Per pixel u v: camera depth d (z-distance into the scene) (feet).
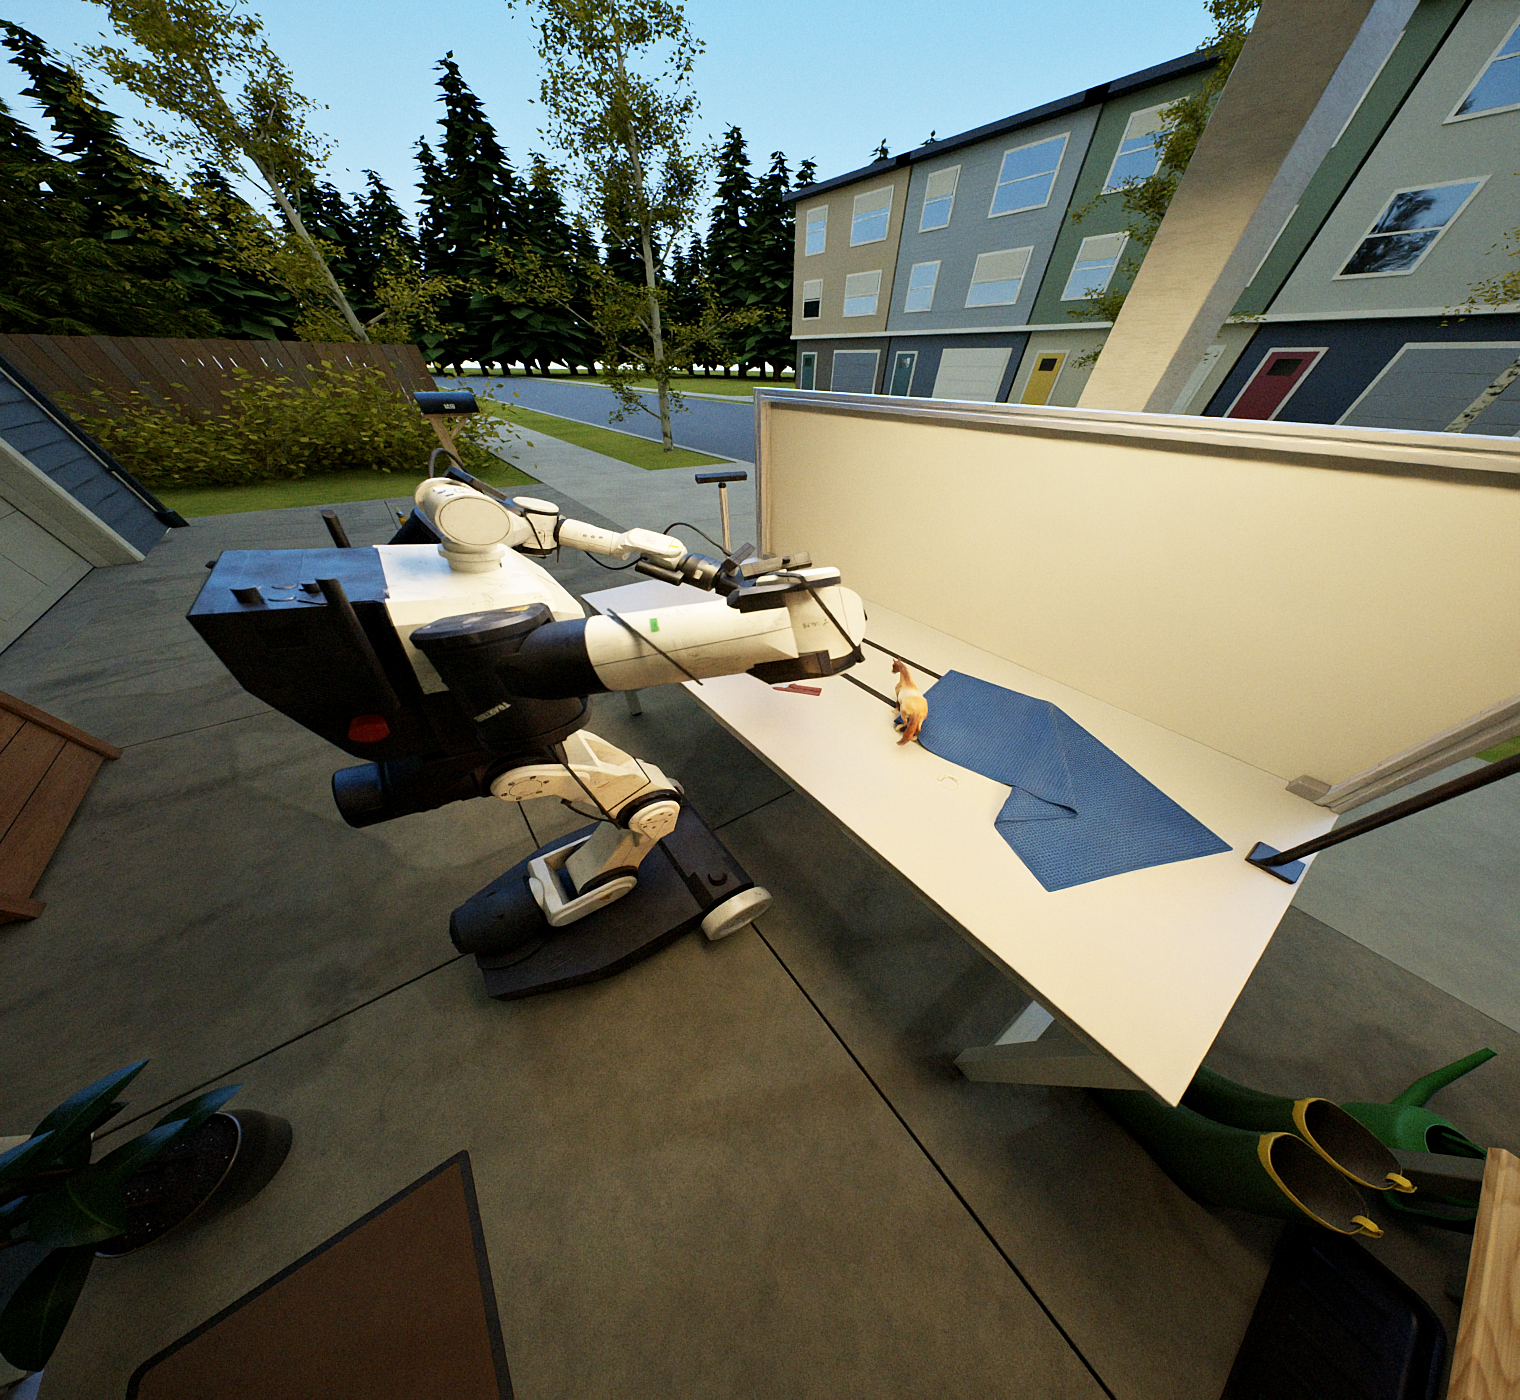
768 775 5.775
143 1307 2.489
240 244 20.542
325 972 3.856
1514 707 2.038
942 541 4.007
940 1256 2.670
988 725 3.337
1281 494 2.340
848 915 4.318
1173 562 2.825
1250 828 2.624
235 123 21.530
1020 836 2.549
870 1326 2.472
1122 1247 2.707
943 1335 2.452
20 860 4.363
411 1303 2.502
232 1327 2.432
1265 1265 2.660
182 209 19.024
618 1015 3.632
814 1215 2.792
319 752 5.998
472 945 3.229
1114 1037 1.793
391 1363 2.352
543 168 17.774
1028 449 3.127
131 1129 3.059
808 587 1.243
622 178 19.344
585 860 3.665
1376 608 2.287
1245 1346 2.391
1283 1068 3.414
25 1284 2.057
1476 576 2.019
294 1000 3.685
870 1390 2.317
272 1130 2.888
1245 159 2.340
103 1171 2.135
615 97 17.705
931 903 2.284
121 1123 3.082
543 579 1.827
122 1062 3.347
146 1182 2.574
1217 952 2.061
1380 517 2.138
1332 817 2.698
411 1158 2.966
